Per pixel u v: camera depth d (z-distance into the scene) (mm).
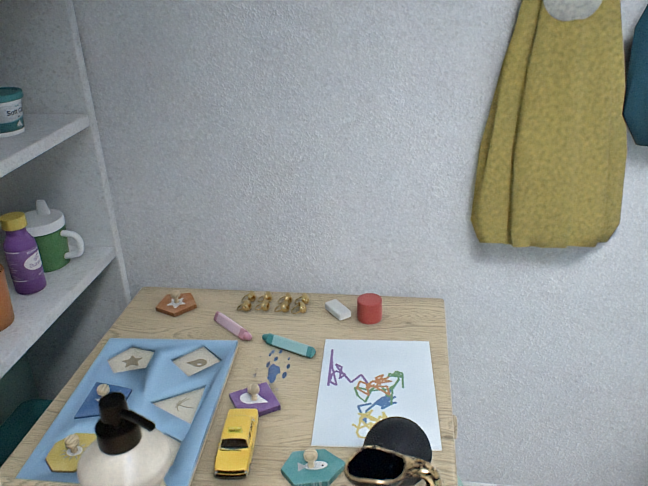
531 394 1091
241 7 877
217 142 969
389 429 648
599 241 926
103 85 954
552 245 915
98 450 461
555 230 903
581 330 1023
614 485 1152
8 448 1088
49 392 1202
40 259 907
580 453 1132
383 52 876
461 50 861
